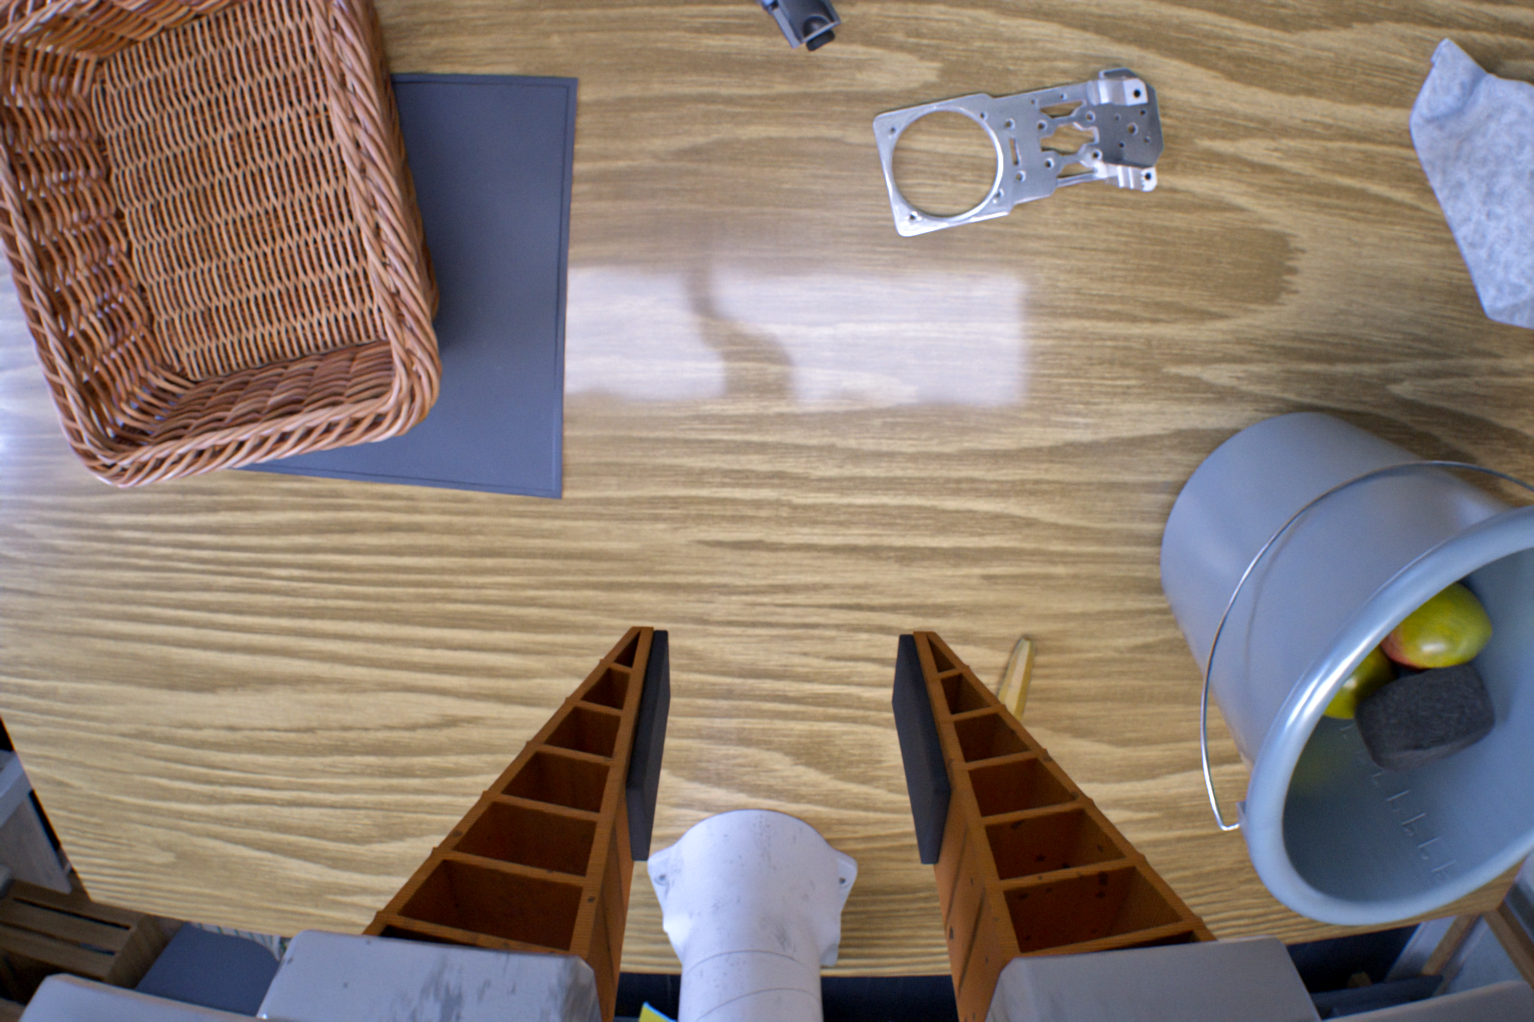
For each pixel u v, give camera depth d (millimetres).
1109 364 603
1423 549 403
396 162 519
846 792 769
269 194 534
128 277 550
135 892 864
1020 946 86
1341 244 560
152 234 557
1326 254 564
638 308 590
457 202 556
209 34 487
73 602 694
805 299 587
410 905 78
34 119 457
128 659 720
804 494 648
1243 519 543
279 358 600
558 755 99
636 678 114
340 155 529
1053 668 713
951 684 117
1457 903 876
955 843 95
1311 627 438
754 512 654
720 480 643
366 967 67
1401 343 590
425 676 719
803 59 520
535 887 82
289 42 493
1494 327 580
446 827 794
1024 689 697
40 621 704
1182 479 641
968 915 87
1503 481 637
